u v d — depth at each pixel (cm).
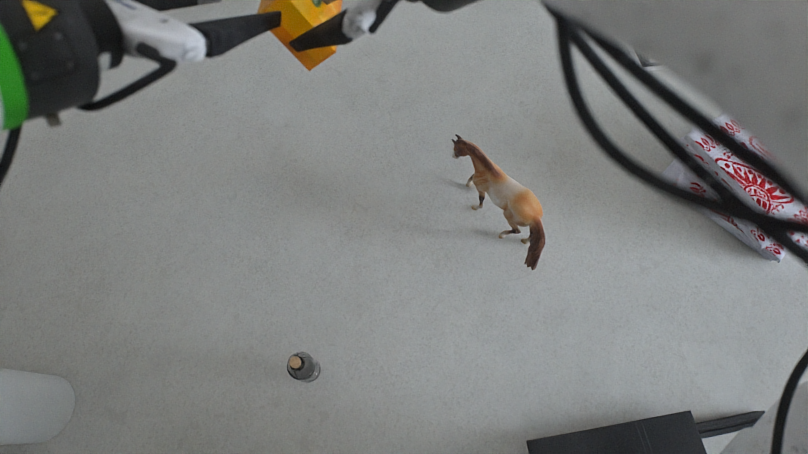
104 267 75.3
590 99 89.2
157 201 80.7
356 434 63.6
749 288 71.7
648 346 68.1
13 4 24.5
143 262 75.6
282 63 94.8
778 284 71.9
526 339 69.0
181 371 67.7
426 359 67.9
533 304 71.3
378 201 79.9
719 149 71.3
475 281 73.2
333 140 85.8
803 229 17.1
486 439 63.0
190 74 94.0
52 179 83.2
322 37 44.1
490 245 75.9
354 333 69.8
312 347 69.0
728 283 72.2
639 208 78.4
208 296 72.8
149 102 90.9
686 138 73.3
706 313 70.1
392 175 82.2
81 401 66.0
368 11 38.8
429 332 69.7
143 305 72.3
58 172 83.9
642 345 68.2
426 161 83.4
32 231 78.5
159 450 63.0
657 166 82.1
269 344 69.3
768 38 11.4
